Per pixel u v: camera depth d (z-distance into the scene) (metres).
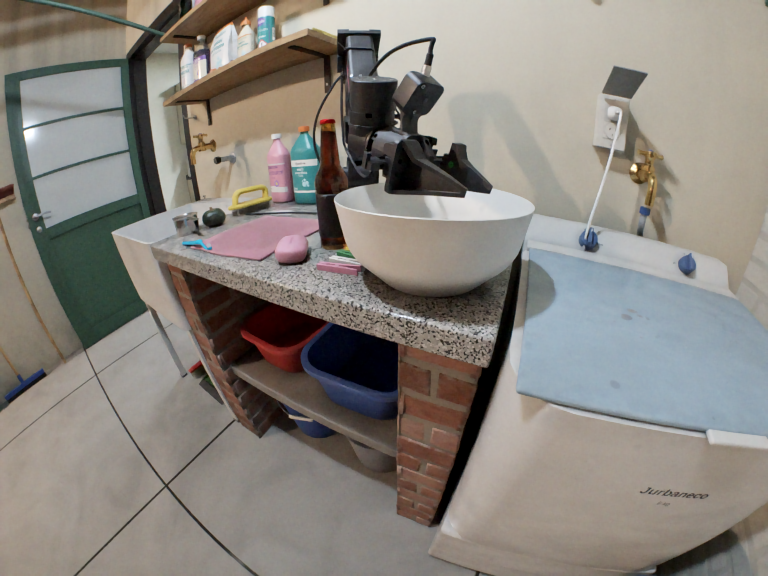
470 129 0.670
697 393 0.184
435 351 0.331
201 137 0.909
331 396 0.710
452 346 0.317
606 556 0.298
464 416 0.409
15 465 0.499
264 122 0.933
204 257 0.514
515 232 0.287
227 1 0.598
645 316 0.311
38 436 0.702
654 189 0.438
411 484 0.606
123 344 1.478
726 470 0.142
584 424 0.208
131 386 1.174
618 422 0.191
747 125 0.293
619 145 0.487
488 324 0.313
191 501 0.733
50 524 0.397
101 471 0.710
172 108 2.472
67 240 1.171
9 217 0.767
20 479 0.462
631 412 0.187
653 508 0.209
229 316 0.819
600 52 0.426
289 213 0.794
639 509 0.219
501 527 0.364
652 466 0.189
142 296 0.974
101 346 1.431
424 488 0.594
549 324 0.308
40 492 0.480
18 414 0.742
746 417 0.138
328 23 0.655
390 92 0.300
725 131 0.340
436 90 0.276
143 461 0.821
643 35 0.347
